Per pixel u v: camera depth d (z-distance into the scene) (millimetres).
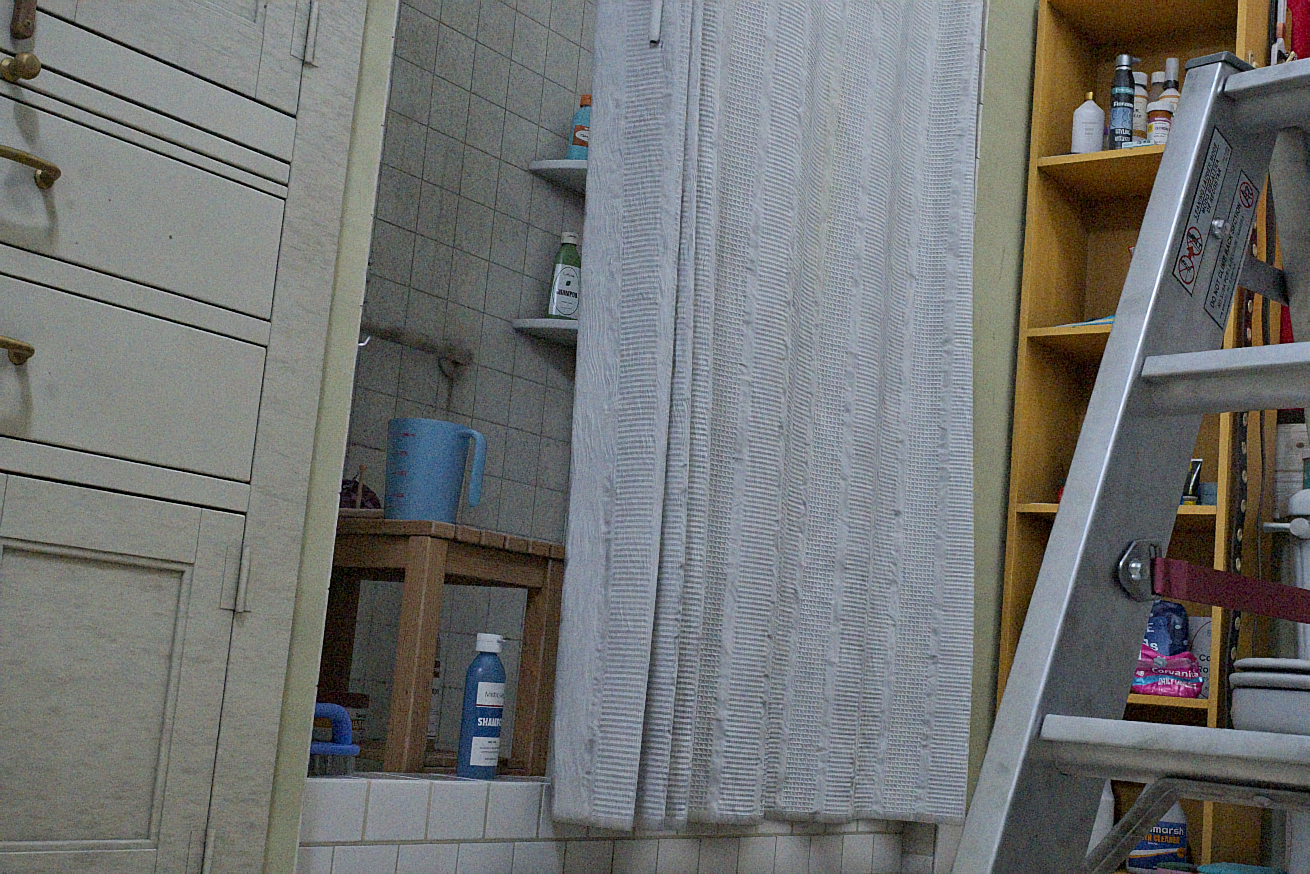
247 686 1819
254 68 1840
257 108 1843
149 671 1729
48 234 1635
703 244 2515
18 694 1611
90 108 1674
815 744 2842
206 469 1780
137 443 1712
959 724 3046
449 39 3456
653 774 2301
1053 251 3475
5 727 1600
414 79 3374
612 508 2350
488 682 2308
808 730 2839
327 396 1943
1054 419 3466
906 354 3171
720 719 2615
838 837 2949
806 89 2851
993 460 3321
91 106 1674
